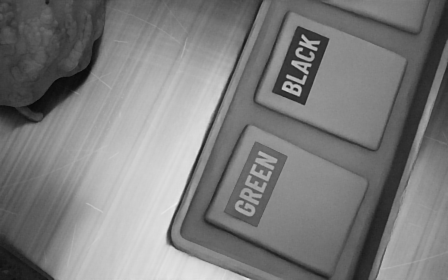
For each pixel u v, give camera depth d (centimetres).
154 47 27.9
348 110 27.0
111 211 26.4
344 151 27.2
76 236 26.1
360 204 26.4
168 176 26.8
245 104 27.3
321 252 25.8
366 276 24.6
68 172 26.5
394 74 27.5
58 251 25.9
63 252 25.9
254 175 26.2
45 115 26.9
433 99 25.7
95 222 26.2
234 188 26.0
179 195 26.7
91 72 27.4
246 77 27.5
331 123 26.9
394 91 27.4
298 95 27.0
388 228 24.6
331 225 26.1
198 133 27.3
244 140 26.5
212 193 26.4
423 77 27.7
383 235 24.6
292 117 27.0
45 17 22.3
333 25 28.3
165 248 26.3
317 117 26.9
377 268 24.3
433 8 28.8
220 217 25.8
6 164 26.4
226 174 26.2
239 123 27.1
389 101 27.3
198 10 28.3
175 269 26.1
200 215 26.2
